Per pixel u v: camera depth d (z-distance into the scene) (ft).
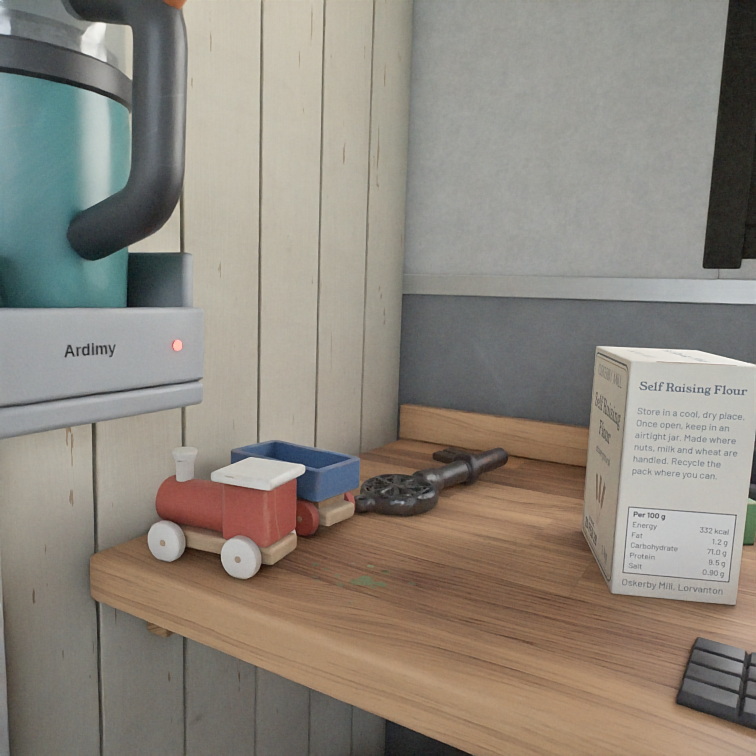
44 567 1.440
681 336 2.228
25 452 1.376
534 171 2.424
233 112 1.800
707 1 2.091
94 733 1.600
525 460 2.467
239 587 1.349
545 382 2.483
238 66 1.799
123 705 1.670
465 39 2.507
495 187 2.505
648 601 1.345
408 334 2.761
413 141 2.660
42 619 1.448
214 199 1.770
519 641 1.173
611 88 2.261
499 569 1.479
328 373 2.326
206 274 1.772
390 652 1.124
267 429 2.062
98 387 1.017
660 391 1.302
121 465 1.592
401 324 2.773
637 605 1.326
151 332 1.095
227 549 1.383
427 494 1.822
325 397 2.325
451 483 2.021
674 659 1.131
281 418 2.118
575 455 2.394
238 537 1.377
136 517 1.647
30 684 1.439
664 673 1.087
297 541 1.605
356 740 2.780
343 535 1.654
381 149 2.487
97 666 1.589
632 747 0.908
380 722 2.963
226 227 1.820
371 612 1.262
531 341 2.494
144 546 1.544
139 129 0.901
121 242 0.983
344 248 2.336
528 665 1.098
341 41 2.199
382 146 2.492
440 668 1.081
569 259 2.392
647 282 2.253
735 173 2.091
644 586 1.358
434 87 2.590
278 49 1.933
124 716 1.676
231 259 1.849
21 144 0.950
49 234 0.989
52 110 0.962
